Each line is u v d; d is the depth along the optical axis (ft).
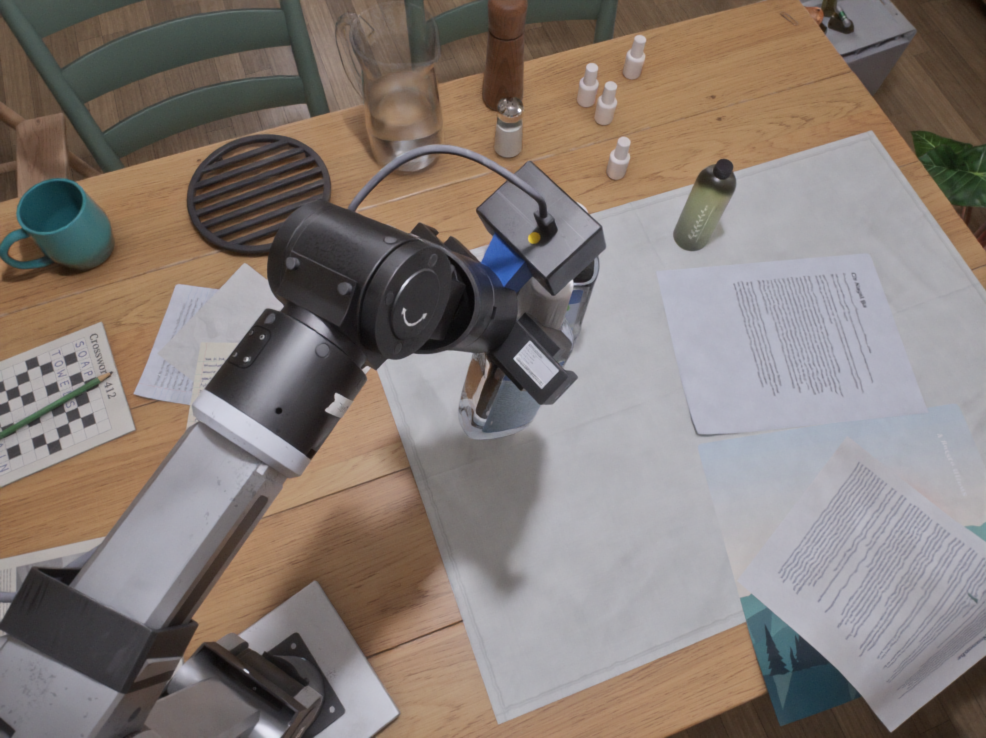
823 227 3.068
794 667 2.372
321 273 1.071
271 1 6.902
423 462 2.621
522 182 1.265
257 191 3.002
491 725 2.289
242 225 2.935
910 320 2.901
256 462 1.028
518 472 2.615
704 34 3.499
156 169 3.105
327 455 2.625
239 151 3.153
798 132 3.273
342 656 2.315
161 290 2.874
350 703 2.261
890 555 2.521
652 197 3.106
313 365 1.040
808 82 3.397
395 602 2.430
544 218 1.356
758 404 2.739
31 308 2.828
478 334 1.397
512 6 2.788
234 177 3.097
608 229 3.036
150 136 3.831
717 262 2.985
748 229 3.054
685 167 3.177
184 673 1.735
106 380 2.703
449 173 3.132
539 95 3.319
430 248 1.101
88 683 0.931
